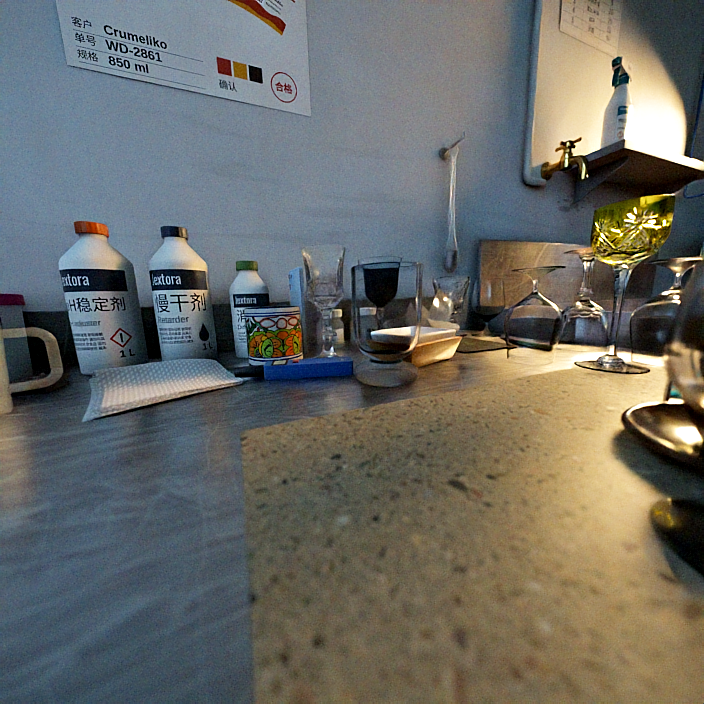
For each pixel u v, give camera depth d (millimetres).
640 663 76
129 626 90
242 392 317
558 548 110
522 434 200
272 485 154
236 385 345
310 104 605
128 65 487
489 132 792
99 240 414
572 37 852
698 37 1089
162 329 446
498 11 743
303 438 205
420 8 664
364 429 215
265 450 190
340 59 615
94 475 171
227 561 111
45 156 467
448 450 182
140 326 455
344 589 97
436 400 270
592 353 453
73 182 484
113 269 410
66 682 77
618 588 95
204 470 172
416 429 212
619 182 1029
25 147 456
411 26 663
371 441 197
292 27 571
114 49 477
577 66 878
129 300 433
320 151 629
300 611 91
